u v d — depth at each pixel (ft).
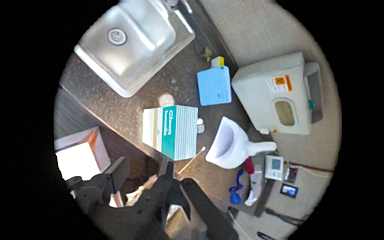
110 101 1.075
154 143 1.003
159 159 1.396
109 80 1.044
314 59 1.210
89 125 3.166
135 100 1.211
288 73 1.188
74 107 2.908
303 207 2.422
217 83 1.477
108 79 1.039
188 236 2.443
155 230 0.184
